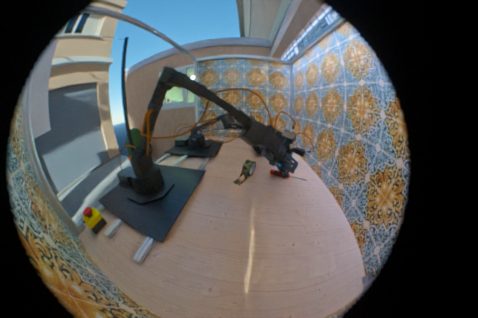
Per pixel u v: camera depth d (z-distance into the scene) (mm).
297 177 508
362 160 160
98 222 241
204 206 386
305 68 454
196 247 251
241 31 4463
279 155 333
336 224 209
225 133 1238
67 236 100
